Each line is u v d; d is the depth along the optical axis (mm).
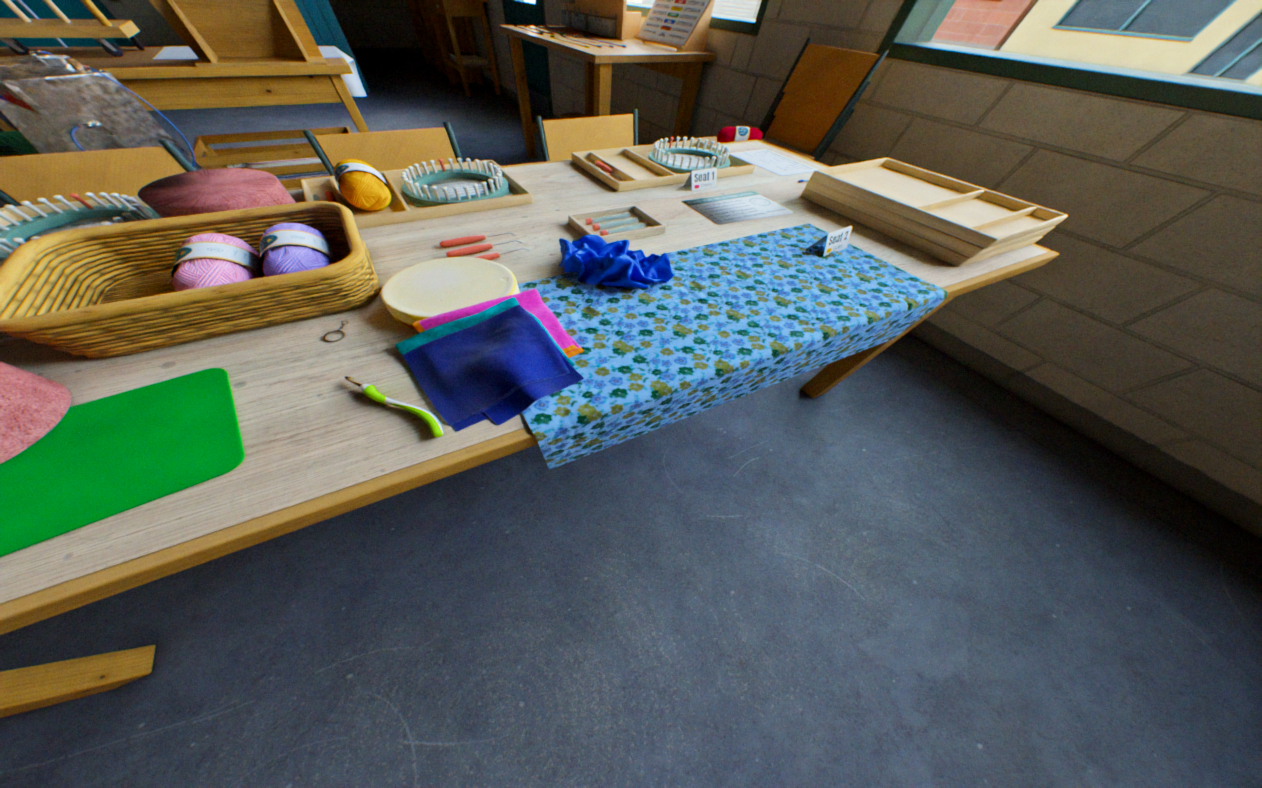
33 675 600
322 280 447
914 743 725
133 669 721
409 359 444
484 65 4039
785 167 992
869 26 1252
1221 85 839
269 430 376
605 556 933
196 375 417
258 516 318
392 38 5581
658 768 687
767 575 920
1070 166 1025
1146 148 914
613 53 1623
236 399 400
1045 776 702
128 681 725
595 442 480
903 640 840
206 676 746
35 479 329
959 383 1408
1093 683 802
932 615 876
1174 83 845
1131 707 777
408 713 722
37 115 1148
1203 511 1091
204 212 549
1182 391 1038
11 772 649
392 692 742
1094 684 801
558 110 3347
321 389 415
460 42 4281
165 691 728
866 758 708
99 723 694
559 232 690
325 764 672
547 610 849
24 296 413
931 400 1343
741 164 966
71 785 642
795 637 835
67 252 477
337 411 396
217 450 356
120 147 1164
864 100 1361
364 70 4875
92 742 677
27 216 594
